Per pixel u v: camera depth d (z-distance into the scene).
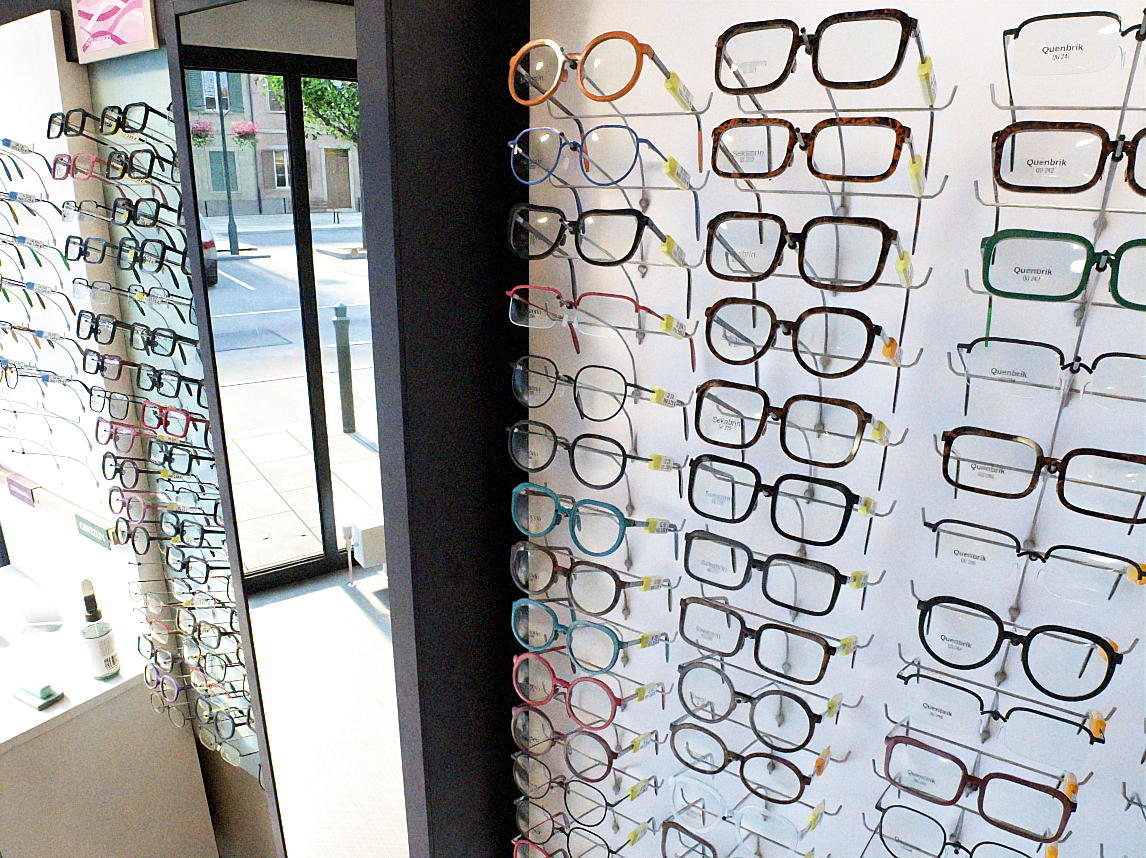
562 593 0.913
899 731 0.718
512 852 1.123
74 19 1.224
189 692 1.711
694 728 0.687
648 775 0.912
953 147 0.571
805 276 0.520
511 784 1.081
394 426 0.769
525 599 0.768
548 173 0.617
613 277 0.766
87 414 1.517
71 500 1.678
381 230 0.710
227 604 1.497
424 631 0.851
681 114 0.636
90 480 1.590
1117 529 0.574
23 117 1.372
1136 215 0.517
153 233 1.311
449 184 0.751
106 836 1.605
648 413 0.784
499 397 0.887
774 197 0.657
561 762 0.992
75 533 1.714
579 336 0.806
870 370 0.650
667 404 0.685
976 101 0.554
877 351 0.642
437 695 0.893
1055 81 0.524
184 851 1.787
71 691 1.539
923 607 0.543
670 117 0.690
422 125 0.706
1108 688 0.604
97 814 1.580
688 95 0.612
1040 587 0.616
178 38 0.812
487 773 1.020
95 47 1.208
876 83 0.463
